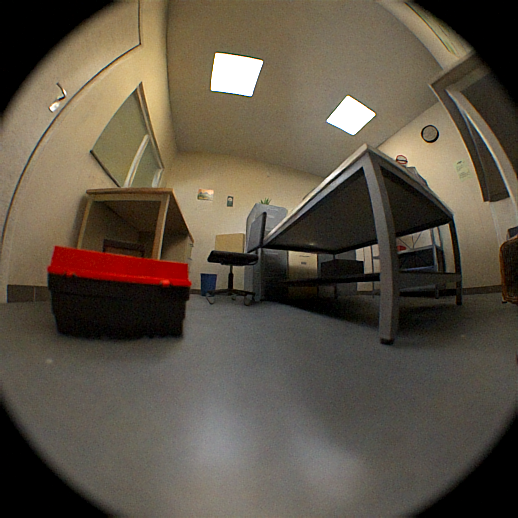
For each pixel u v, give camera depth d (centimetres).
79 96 27.1
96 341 29.3
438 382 14.8
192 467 7.5
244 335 59.1
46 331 19.5
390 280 42.0
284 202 315.8
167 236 172.6
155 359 30.8
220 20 50.9
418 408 11.7
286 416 17.5
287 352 43.2
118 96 61.2
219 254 145.0
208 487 5.4
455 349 22.1
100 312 33.2
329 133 226.0
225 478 6.9
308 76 128.7
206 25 54.4
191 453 9.4
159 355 33.3
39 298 35.9
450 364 17.7
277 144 266.7
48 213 41.1
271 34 73.7
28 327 14.5
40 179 29.0
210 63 108.9
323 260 269.3
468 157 79.5
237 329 67.1
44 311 29.7
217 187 281.0
